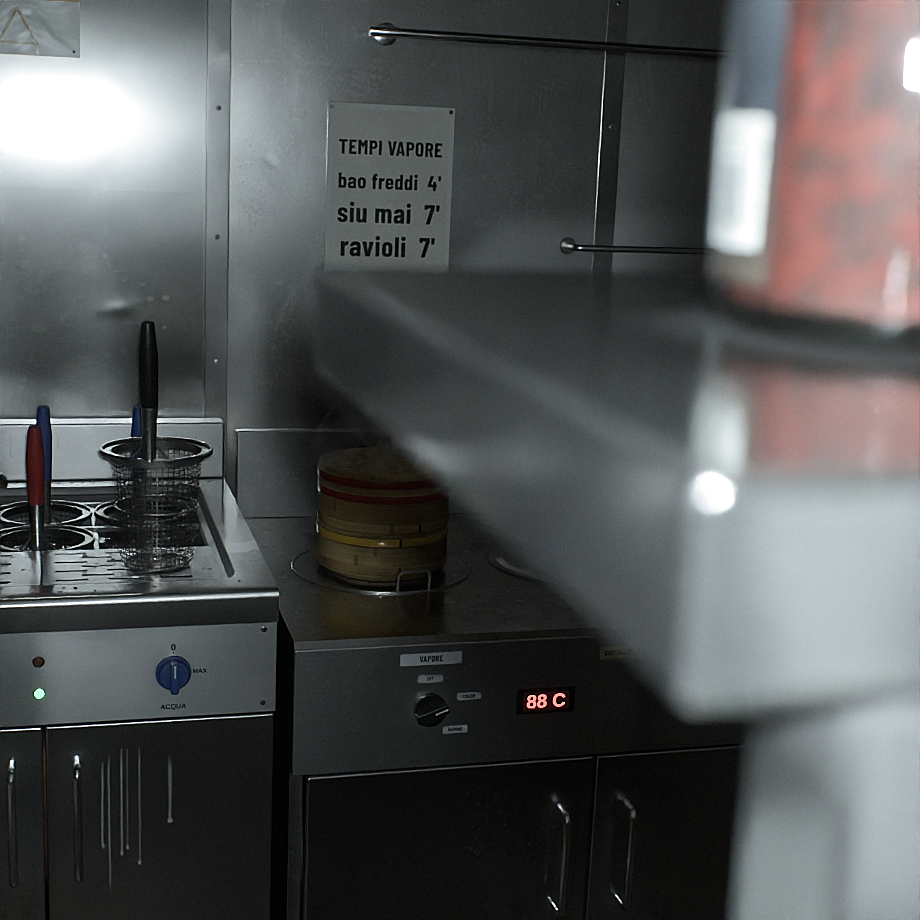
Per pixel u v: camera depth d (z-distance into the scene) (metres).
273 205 2.599
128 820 2.027
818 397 0.229
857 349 0.289
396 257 2.673
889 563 0.180
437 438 0.288
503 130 2.680
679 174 2.789
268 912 2.113
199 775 2.040
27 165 2.475
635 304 0.352
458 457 0.273
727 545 0.173
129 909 2.055
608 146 2.736
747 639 0.177
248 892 2.098
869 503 0.177
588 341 0.282
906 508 0.179
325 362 0.404
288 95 2.564
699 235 2.826
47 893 2.106
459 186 2.680
